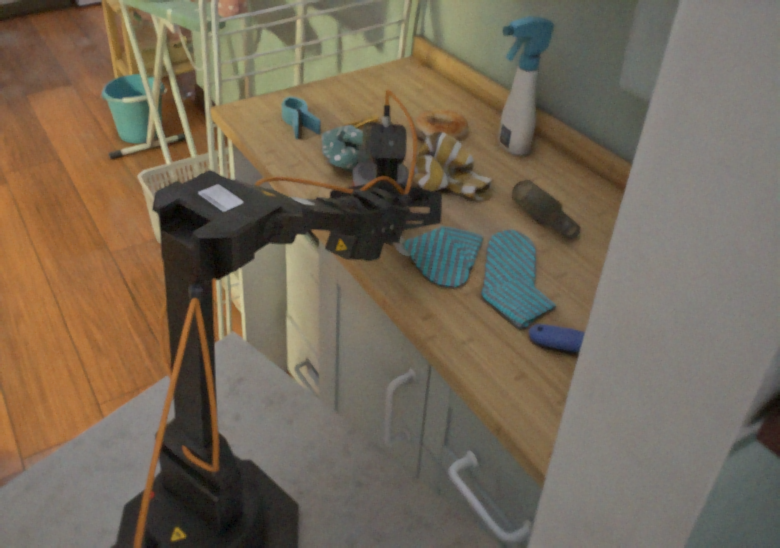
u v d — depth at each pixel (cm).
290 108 148.2
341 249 86.2
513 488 96.6
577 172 134.6
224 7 166.5
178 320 69.7
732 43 37.0
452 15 159.5
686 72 39.6
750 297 40.1
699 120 39.7
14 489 95.1
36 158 293.8
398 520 91.0
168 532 81.3
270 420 102.5
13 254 248.2
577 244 118.8
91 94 334.8
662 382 47.3
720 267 41.2
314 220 76.6
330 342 136.0
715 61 38.0
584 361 53.1
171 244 65.3
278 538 88.4
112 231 257.1
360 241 85.8
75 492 94.6
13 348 215.4
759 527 57.9
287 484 94.9
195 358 70.5
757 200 38.2
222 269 65.5
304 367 187.6
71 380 205.8
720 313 42.0
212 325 69.8
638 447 50.8
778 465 51.9
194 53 316.2
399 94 158.6
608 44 126.2
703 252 41.9
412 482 95.0
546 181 132.5
